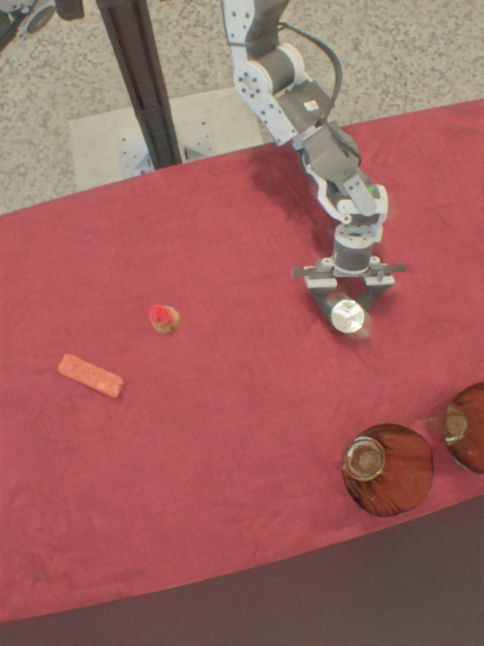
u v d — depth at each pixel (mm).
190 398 856
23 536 814
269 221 908
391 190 919
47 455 838
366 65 1766
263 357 867
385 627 488
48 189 1683
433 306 882
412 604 520
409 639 450
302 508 825
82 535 816
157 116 877
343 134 646
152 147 983
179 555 811
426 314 880
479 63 1774
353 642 477
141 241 901
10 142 1714
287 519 822
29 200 1676
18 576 802
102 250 899
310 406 853
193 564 809
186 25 1794
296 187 919
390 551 702
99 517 821
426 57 1775
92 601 797
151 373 862
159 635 615
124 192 917
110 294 885
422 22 1803
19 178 1690
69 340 872
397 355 868
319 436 845
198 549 813
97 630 675
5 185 1686
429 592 536
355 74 1759
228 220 908
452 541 663
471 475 832
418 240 903
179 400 855
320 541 815
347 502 826
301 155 728
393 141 936
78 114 1731
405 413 851
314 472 835
